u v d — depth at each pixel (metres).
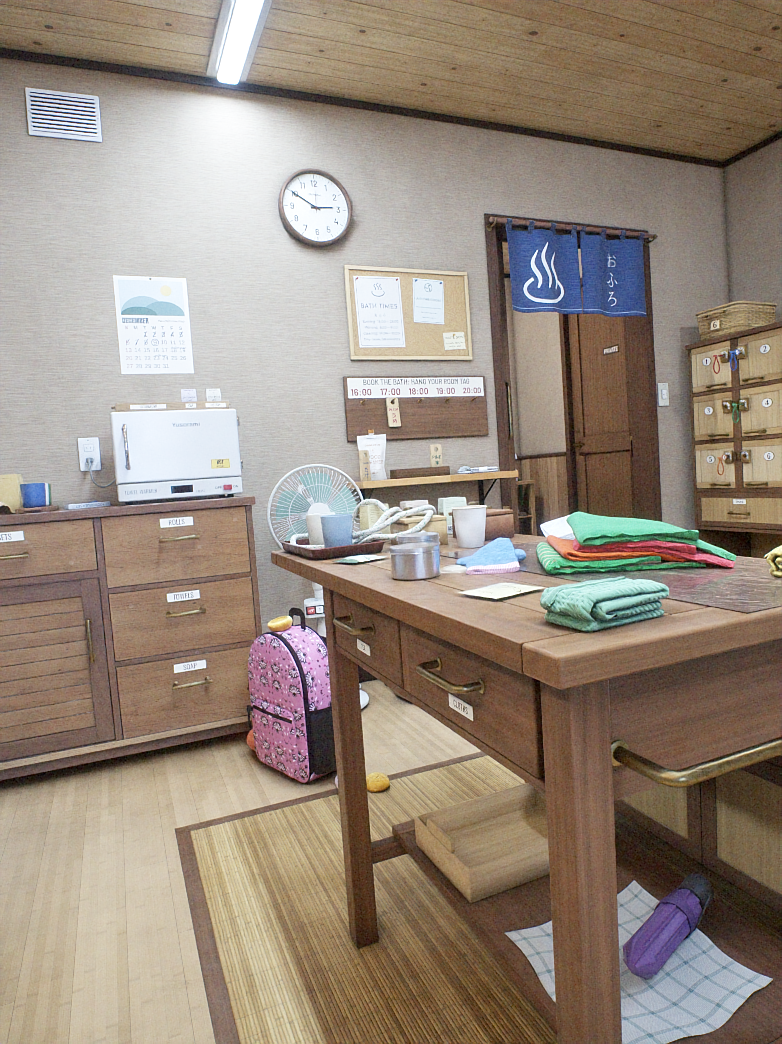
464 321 2.992
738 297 3.579
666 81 2.759
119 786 1.997
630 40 2.468
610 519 1.024
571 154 3.198
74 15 2.133
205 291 2.562
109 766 2.149
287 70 2.521
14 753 1.980
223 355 2.598
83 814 1.833
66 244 2.369
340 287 2.772
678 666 0.620
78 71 2.360
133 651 2.097
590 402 4.307
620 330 3.998
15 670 1.978
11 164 2.291
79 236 2.384
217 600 2.193
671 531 0.864
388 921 1.311
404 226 2.874
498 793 1.284
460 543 1.289
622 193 3.325
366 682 2.860
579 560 0.893
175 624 2.144
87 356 2.410
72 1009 1.126
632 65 2.631
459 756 2.054
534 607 0.707
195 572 2.162
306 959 1.219
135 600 2.094
